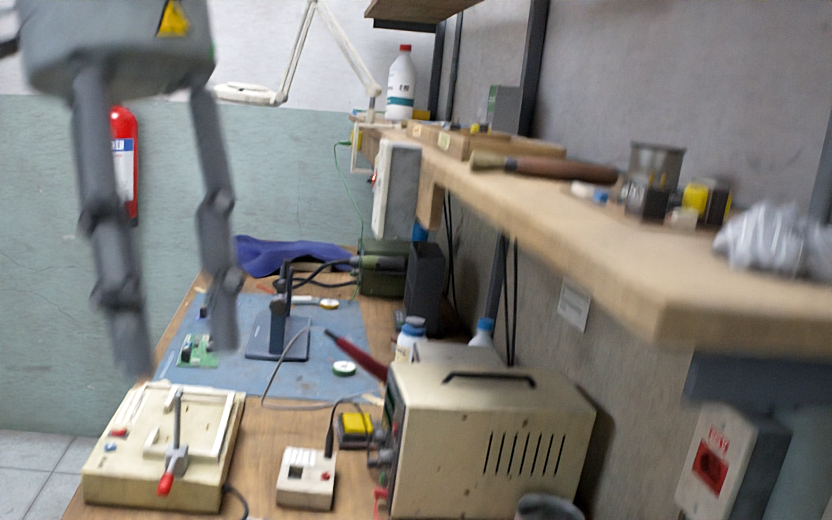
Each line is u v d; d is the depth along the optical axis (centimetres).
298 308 158.8
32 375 251.6
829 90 48.0
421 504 81.6
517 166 60.6
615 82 87.4
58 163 225.5
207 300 35.8
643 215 40.8
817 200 47.5
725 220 47.6
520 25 129.8
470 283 154.0
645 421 73.0
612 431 80.7
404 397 79.0
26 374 251.5
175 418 78.7
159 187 228.4
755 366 26.6
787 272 29.0
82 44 29.0
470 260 155.3
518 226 42.1
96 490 79.8
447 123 93.7
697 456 57.8
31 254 236.0
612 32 88.5
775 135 54.9
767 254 29.6
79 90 29.4
